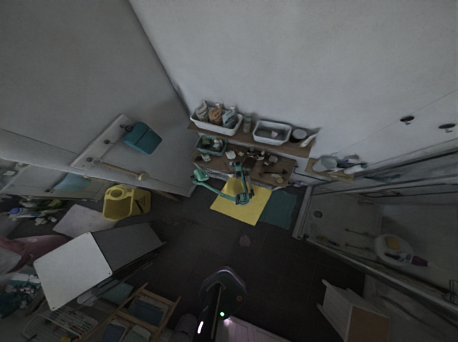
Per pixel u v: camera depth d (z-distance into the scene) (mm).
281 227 1855
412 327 1146
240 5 436
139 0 502
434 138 681
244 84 710
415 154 811
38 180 1384
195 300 1604
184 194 1865
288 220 1885
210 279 1518
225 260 1744
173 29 561
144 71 676
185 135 1254
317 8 395
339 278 1636
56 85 445
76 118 525
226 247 1797
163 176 1224
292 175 1838
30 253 1507
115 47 537
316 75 566
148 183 1079
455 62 416
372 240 1695
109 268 1020
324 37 449
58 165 538
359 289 1592
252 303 1577
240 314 1545
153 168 1055
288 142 937
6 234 1924
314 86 612
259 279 1658
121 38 541
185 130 1218
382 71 489
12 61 361
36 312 1245
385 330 1141
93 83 525
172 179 1392
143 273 1721
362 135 802
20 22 348
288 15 426
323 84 592
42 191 1449
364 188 1084
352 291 1540
